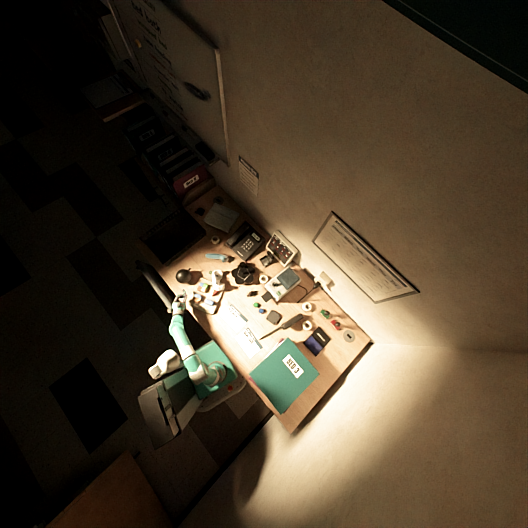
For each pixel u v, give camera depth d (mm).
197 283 1526
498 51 380
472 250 619
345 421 1091
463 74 424
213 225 1651
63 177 2522
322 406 1373
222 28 774
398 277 911
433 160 548
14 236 2274
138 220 2431
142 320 2119
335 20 517
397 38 459
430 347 1053
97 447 1803
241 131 1085
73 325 2060
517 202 485
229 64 856
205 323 1458
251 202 1554
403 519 607
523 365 687
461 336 866
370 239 896
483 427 633
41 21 2647
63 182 2503
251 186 1385
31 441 1789
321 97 660
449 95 455
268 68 734
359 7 474
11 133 2643
